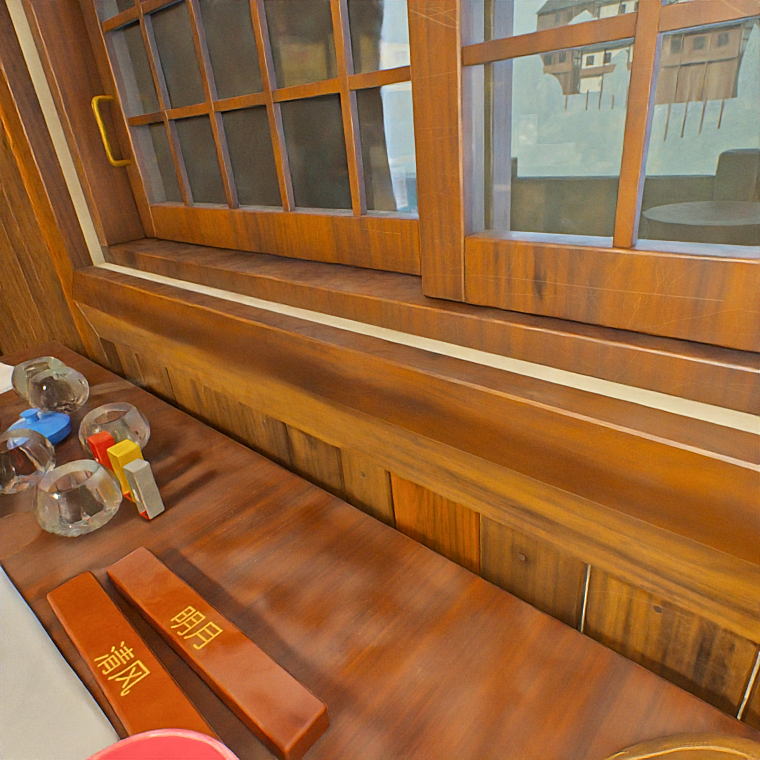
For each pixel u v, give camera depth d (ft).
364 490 1.857
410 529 1.759
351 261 1.898
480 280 1.359
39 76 2.537
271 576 1.494
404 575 1.452
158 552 1.625
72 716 1.170
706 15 0.872
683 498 0.976
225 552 1.598
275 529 1.669
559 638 1.238
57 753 1.100
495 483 1.315
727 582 0.998
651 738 1.028
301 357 1.665
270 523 1.697
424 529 1.705
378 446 1.591
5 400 2.759
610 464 1.056
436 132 1.280
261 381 1.929
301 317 1.780
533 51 1.074
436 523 1.650
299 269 1.979
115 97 2.589
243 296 2.078
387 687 1.170
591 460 1.083
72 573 1.578
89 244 2.875
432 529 1.676
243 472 1.968
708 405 1.052
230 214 2.304
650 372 1.102
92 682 1.249
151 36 2.241
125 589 1.410
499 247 1.285
